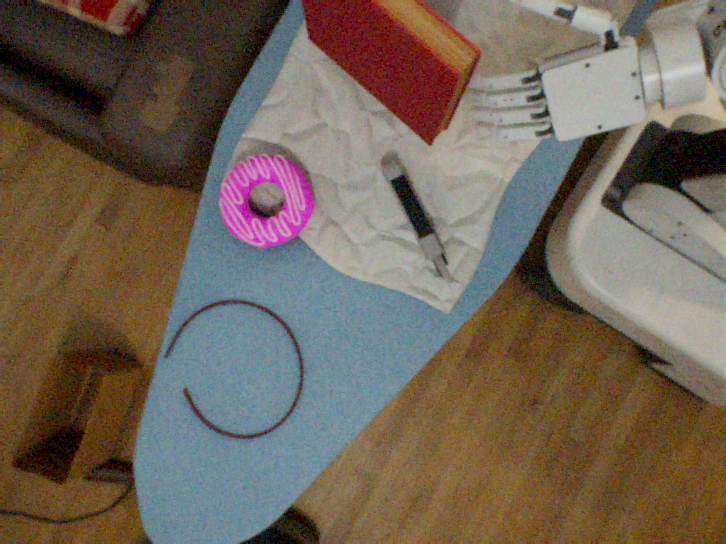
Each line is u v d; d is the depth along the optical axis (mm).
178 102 1003
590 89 580
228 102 1032
